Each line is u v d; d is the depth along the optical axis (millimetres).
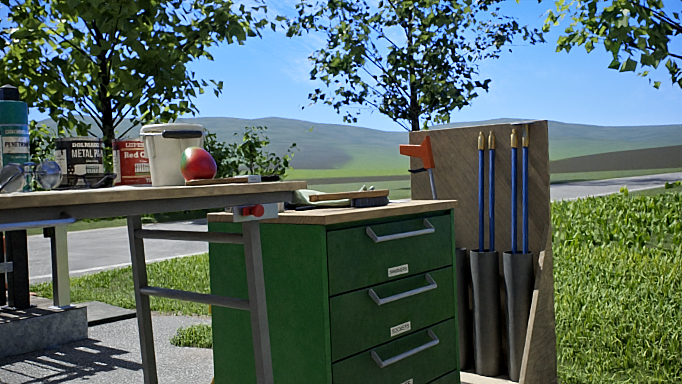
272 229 1585
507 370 2480
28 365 2975
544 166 2356
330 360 1500
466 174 2562
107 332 3554
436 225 1863
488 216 2508
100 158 1531
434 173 2658
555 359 2366
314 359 1511
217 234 1432
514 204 2392
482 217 2477
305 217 1511
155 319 3831
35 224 921
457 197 2593
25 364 2994
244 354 1672
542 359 2279
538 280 2285
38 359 3069
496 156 2476
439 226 1875
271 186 1311
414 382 1761
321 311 1491
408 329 1744
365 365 1600
